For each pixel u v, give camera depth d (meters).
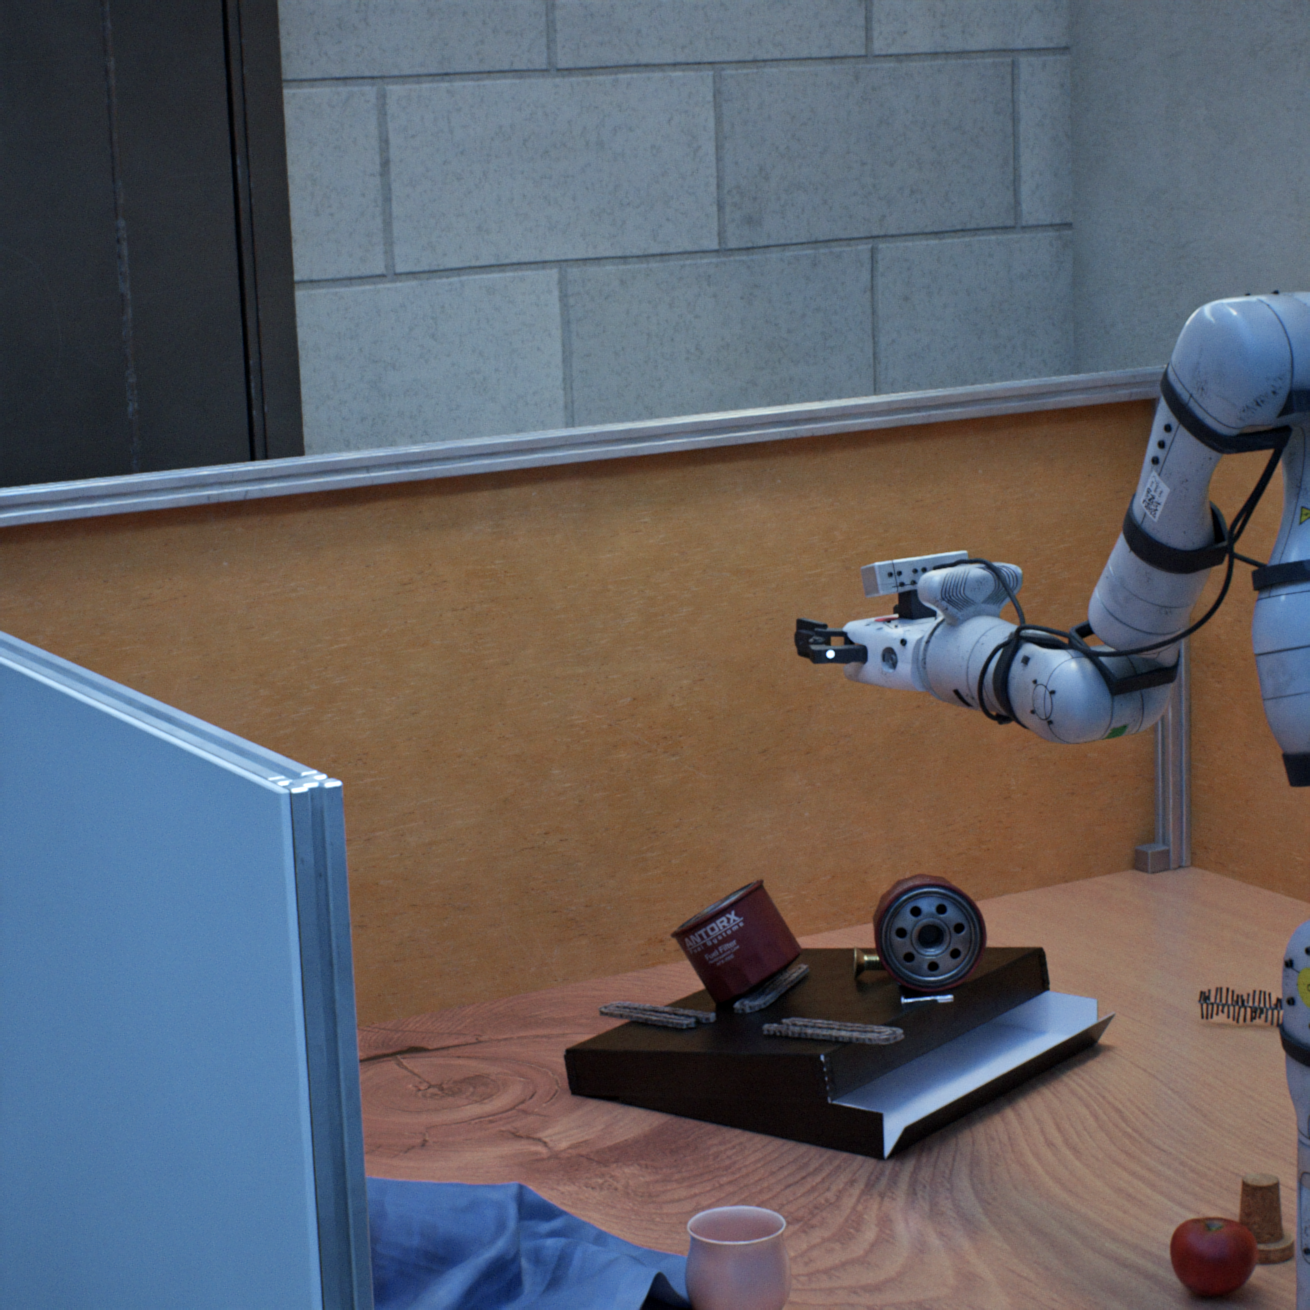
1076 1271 2.385
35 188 2.930
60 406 2.974
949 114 3.507
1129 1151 2.636
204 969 1.721
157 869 1.767
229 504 2.908
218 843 1.677
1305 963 2.073
